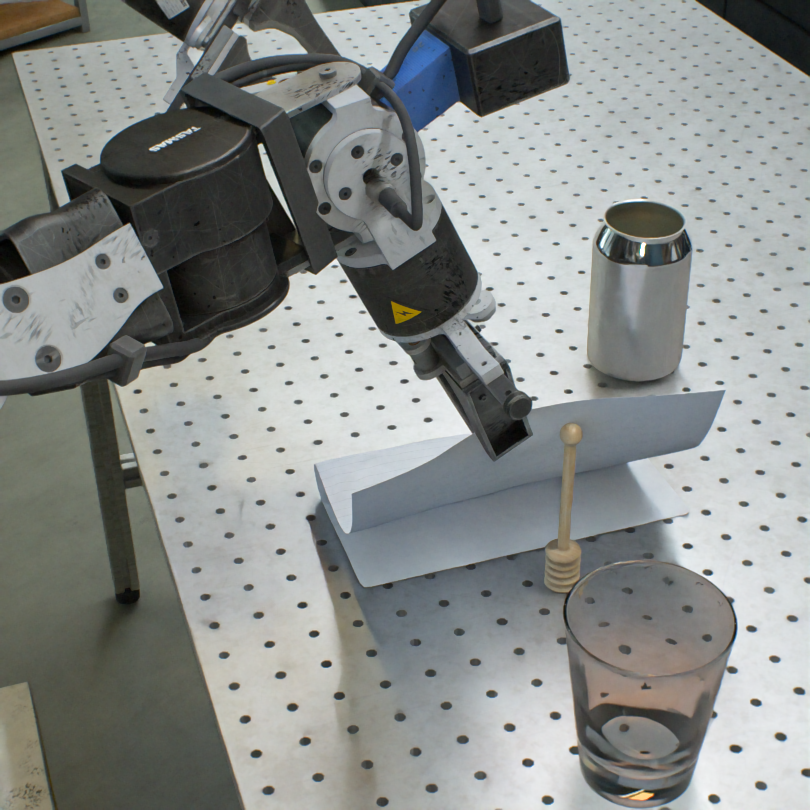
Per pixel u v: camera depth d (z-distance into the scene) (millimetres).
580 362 1061
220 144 604
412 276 689
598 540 896
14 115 3347
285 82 656
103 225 582
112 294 577
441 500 819
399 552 889
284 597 860
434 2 665
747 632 828
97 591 2001
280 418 1011
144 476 960
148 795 1706
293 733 772
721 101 1444
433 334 711
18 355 558
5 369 556
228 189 602
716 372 1047
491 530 905
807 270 1165
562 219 1246
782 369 1052
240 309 634
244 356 1078
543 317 1114
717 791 735
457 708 784
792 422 994
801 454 964
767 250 1193
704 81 1486
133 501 2163
